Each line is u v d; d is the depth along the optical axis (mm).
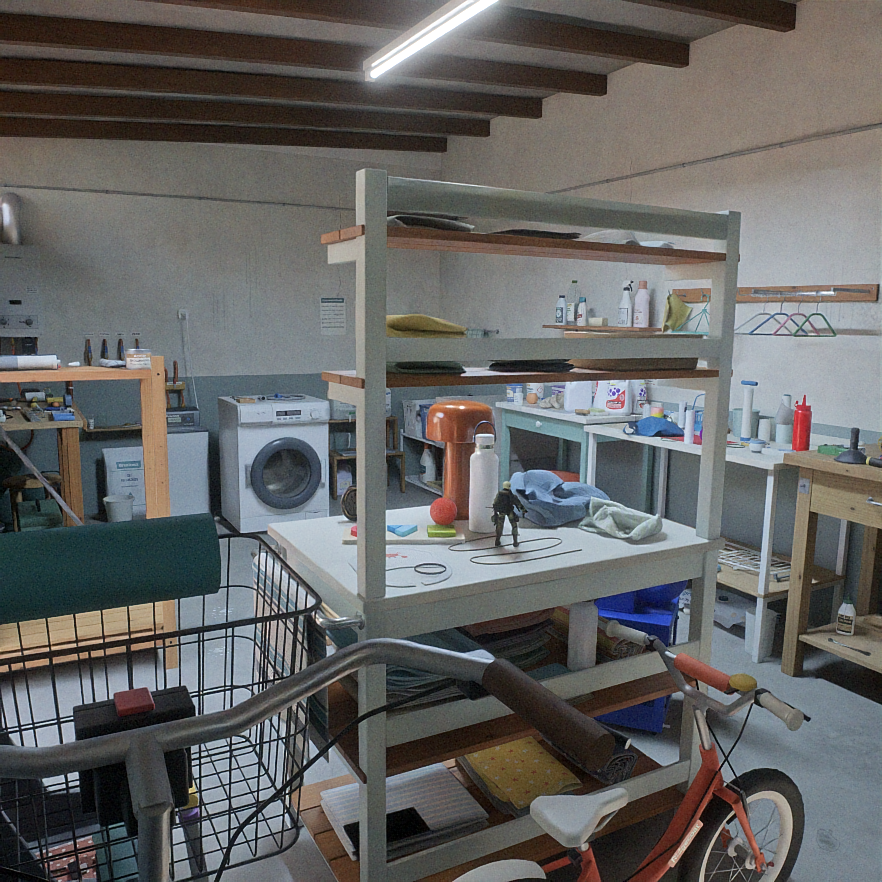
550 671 1987
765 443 3300
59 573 230
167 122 5389
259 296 5879
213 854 2027
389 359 1486
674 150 4200
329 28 3715
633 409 4362
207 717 615
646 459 4455
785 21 3460
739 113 3807
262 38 3647
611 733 629
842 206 3366
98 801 594
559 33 3662
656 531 1987
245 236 5764
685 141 4127
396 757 1664
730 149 3873
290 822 2136
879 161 3201
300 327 6067
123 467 5392
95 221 5263
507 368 1747
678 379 2050
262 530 5040
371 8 3212
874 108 3201
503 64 4277
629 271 4575
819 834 2129
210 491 5912
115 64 3971
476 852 1766
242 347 5873
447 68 4122
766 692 1447
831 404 3482
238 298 5806
